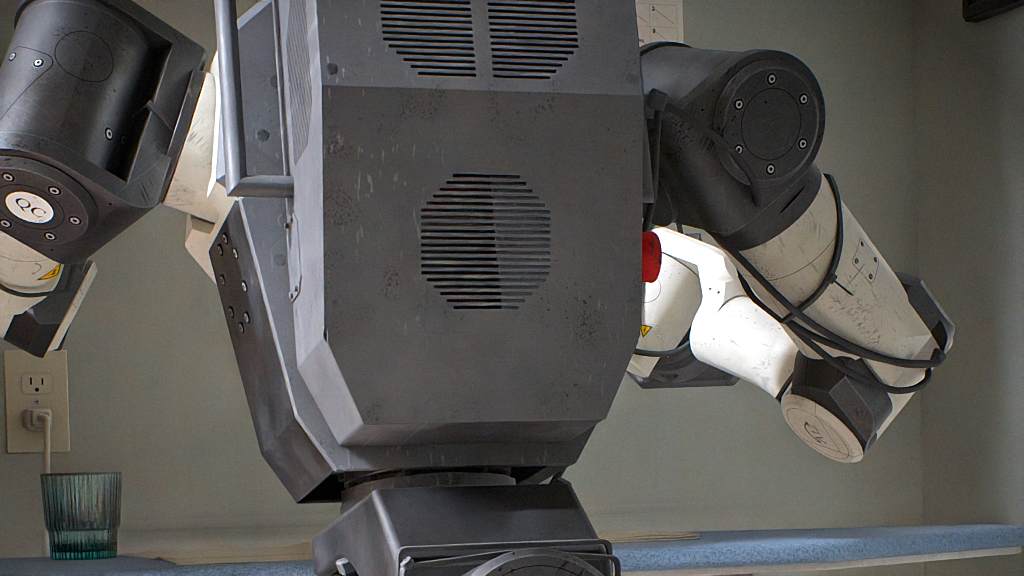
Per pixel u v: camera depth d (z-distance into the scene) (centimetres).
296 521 230.6
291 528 230.4
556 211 116.3
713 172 131.3
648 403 245.7
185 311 225.4
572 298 117.1
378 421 114.5
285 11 120.0
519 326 116.3
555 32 116.3
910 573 259.4
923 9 255.3
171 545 225.6
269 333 121.9
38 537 220.4
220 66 119.6
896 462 258.2
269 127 122.2
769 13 250.0
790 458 252.8
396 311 114.1
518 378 116.7
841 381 146.6
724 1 247.8
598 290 117.5
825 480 254.6
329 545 128.8
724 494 249.7
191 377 225.9
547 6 116.4
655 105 126.5
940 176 253.1
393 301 114.0
